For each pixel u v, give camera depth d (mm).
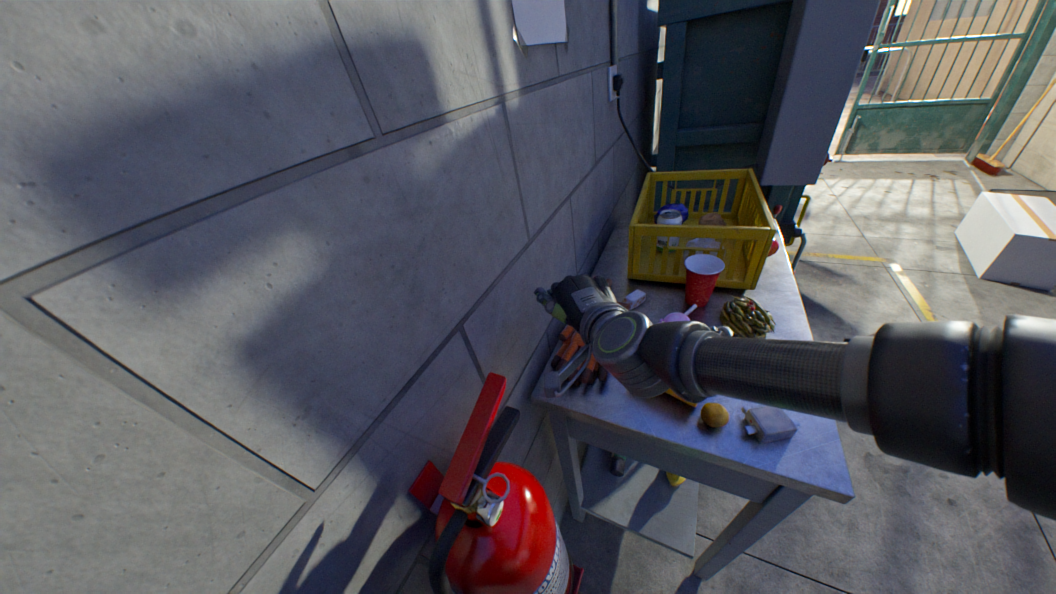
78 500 138
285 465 227
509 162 445
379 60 246
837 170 2994
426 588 415
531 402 666
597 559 1022
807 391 158
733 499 1076
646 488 1002
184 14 147
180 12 145
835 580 855
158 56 142
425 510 389
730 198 1333
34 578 127
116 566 152
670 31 1031
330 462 261
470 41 336
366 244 262
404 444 338
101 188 133
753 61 1028
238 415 196
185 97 153
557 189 620
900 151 2895
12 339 117
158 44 141
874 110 2822
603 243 1053
